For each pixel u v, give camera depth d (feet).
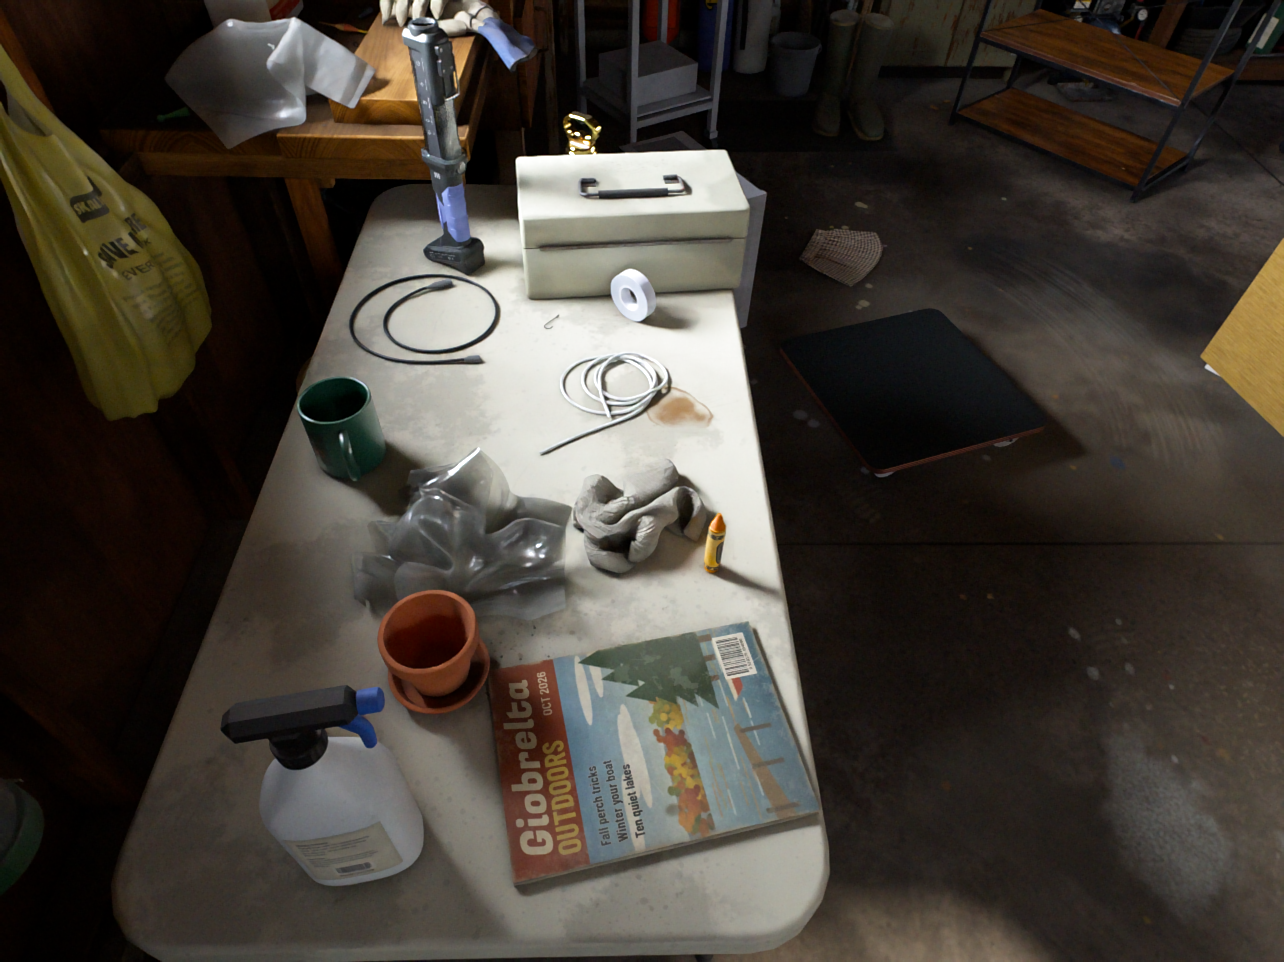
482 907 2.186
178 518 5.280
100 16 4.506
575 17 9.350
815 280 8.427
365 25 4.959
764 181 9.791
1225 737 5.160
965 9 10.988
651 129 10.639
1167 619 5.739
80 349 3.533
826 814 4.769
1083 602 5.817
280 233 6.272
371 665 2.657
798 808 2.356
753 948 2.194
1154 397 7.319
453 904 2.189
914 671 5.412
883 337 7.155
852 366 6.879
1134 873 4.600
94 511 4.432
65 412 4.200
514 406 3.501
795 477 6.560
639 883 2.235
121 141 4.040
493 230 4.434
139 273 3.658
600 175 3.959
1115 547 6.159
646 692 2.591
